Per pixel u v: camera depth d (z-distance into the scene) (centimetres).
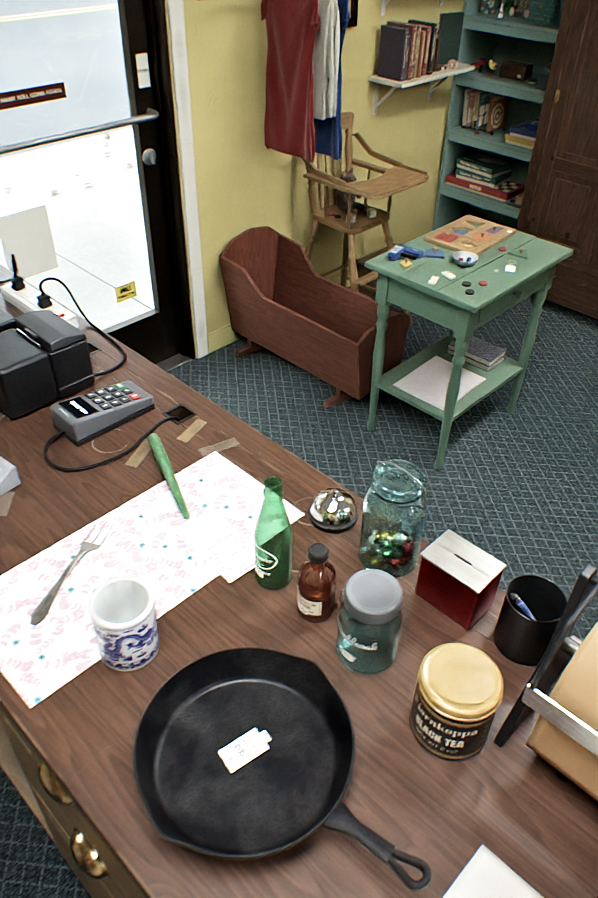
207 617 106.8
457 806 86.1
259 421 301.0
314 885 79.2
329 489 122.4
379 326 266.0
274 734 92.1
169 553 116.2
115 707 95.2
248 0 270.9
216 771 88.3
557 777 89.1
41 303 169.9
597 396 320.1
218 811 84.6
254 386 320.9
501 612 101.1
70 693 96.7
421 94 369.0
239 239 317.1
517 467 281.3
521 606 95.3
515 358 343.4
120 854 81.2
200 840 82.0
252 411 306.3
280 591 110.9
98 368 158.0
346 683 98.7
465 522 257.2
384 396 316.8
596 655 78.9
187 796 85.8
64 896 162.4
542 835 83.7
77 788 86.9
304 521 122.7
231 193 307.9
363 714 95.1
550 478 276.6
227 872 80.0
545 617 104.1
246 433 141.2
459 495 268.1
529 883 79.7
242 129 296.5
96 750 90.6
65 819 122.8
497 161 401.8
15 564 114.0
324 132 291.8
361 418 304.0
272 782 87.4
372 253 394.5
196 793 86.1
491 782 88.4
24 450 135.8
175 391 151.8
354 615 93.5
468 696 85.2
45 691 96.7
